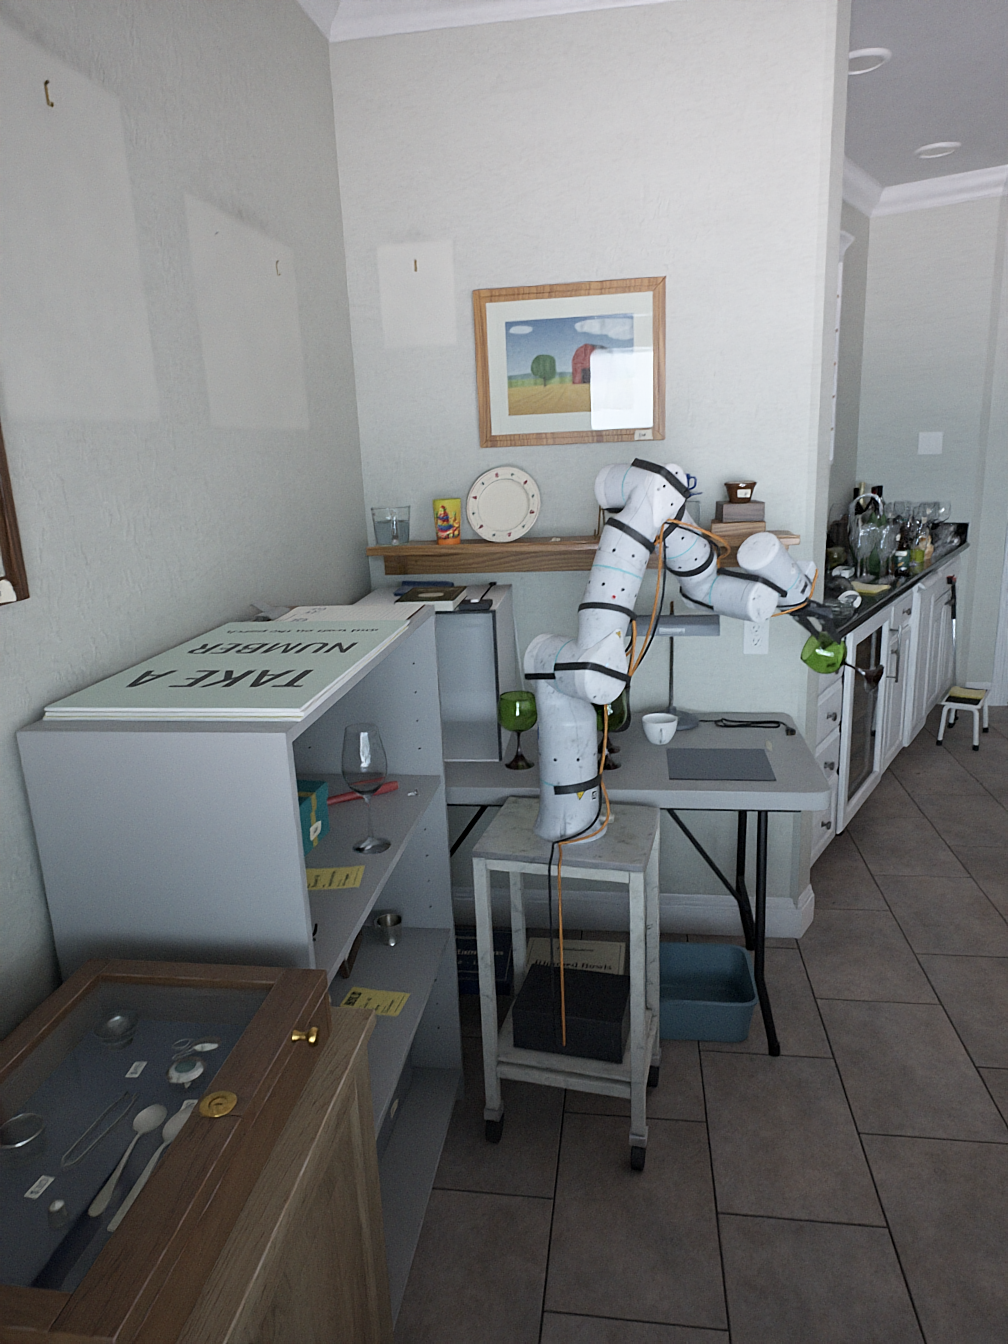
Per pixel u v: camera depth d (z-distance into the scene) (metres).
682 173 2.325
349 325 2.537
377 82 2.379
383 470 2.638
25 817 1.178
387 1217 1.752
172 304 1.562
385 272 2.496
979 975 2.572
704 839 2.778
